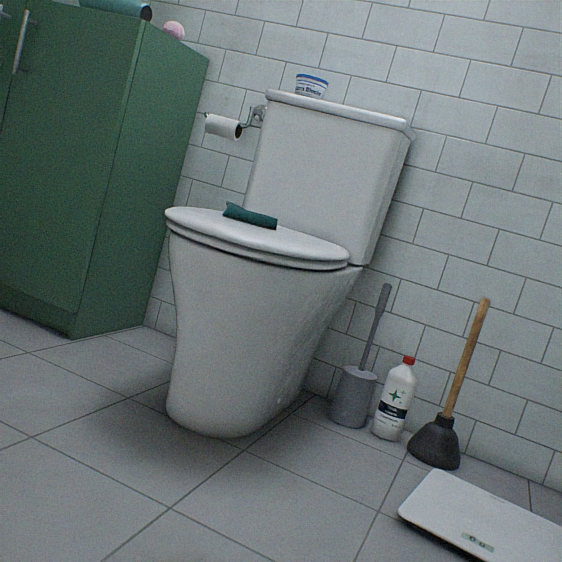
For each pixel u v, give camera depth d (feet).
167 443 3.991
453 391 4.914
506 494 4.696
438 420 4.945
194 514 3.284
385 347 5.503
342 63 5.519
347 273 4.613
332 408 5.244
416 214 5.347
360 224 4.918
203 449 4.047
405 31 5.306
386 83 5.386
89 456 3.568
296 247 3.752
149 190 5.740
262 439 4.455
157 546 2.936
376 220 5.000
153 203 5.872
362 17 5.434
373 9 5.396
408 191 5.363
